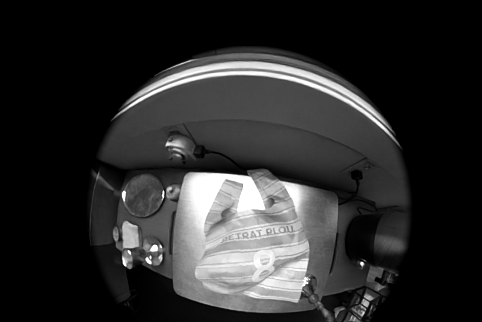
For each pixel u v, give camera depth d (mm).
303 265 225
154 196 319
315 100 81
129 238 285
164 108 100
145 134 163
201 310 1006
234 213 243
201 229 246
